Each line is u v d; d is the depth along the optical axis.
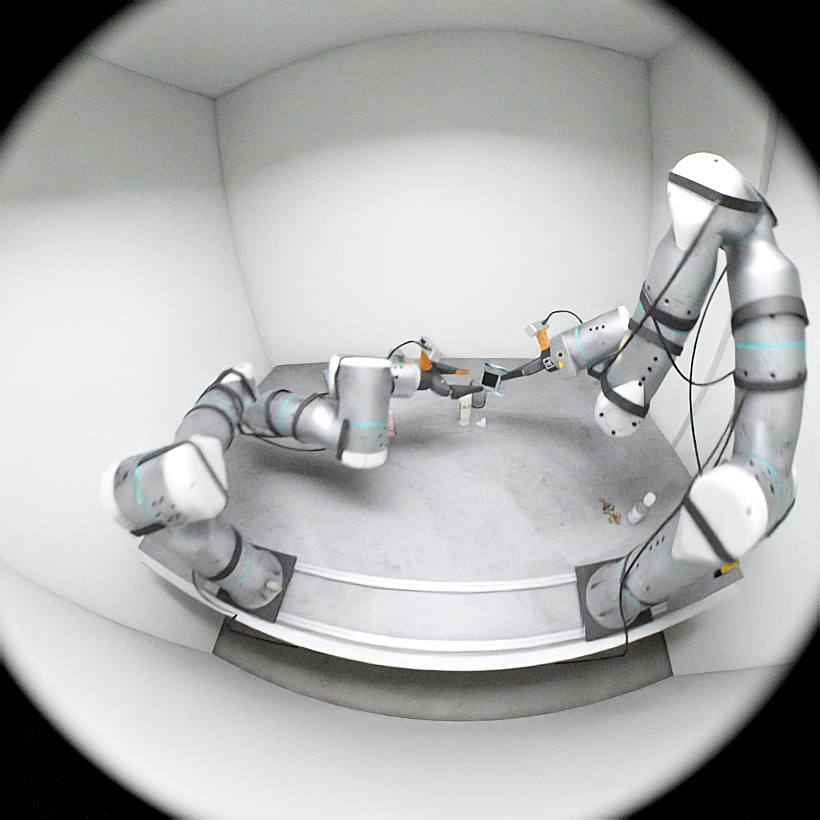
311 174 0.930
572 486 0.648
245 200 1.004
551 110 0.595
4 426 0.190
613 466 0.667
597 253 0.956
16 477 0.207
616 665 0.530
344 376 0.483
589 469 0.681
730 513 0.123
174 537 0.286
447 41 0.457
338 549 0.589
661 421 0.915
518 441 0.827
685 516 0.190
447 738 0.369
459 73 0.564
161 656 0.370
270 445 0.928
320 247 1.152
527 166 0.799
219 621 0.866
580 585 0.402
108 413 0.557
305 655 0.807
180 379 0.908
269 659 0.765
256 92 0.624
